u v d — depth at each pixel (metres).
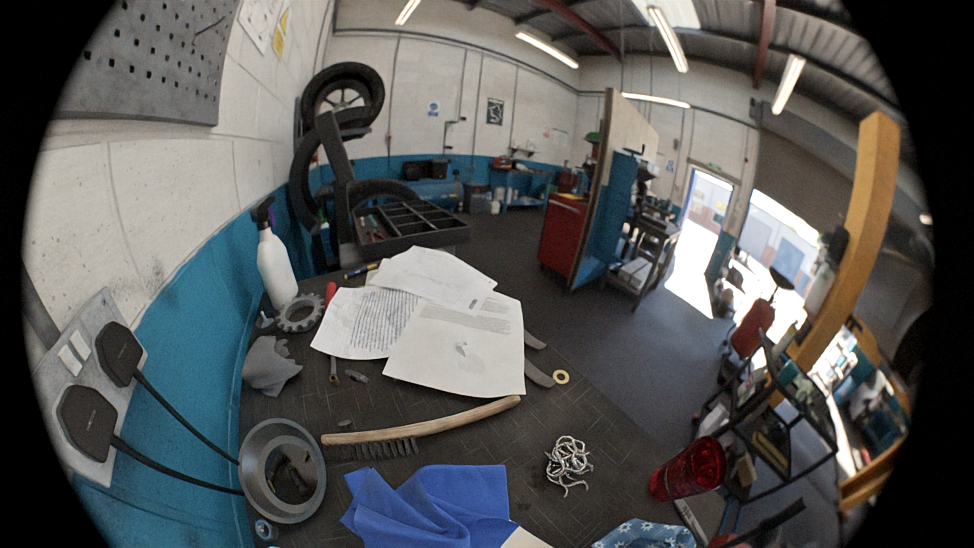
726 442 0.478
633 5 0.934
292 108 0.756
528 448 0.243
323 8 0.541
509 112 3.869
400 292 0.482
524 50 3.070
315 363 0.313
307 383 0.275
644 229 1.702
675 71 1.959
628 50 2.472
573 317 1.886
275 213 0.683
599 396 0.312
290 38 0.338
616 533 0.104
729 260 2.483
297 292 0.468
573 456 0.203
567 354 1.521
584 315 1.917
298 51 0.519
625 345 1.592
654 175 1.616
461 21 2.187
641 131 1.553
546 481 0.197
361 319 0.413
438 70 2.715
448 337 0.381
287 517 0.074
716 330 1.701
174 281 0.108
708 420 0.657
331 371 0.294
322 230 1.773
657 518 0.102
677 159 3.013
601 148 1.420
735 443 0.433
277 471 0.128
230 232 0.308
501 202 4.448
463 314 0.447
